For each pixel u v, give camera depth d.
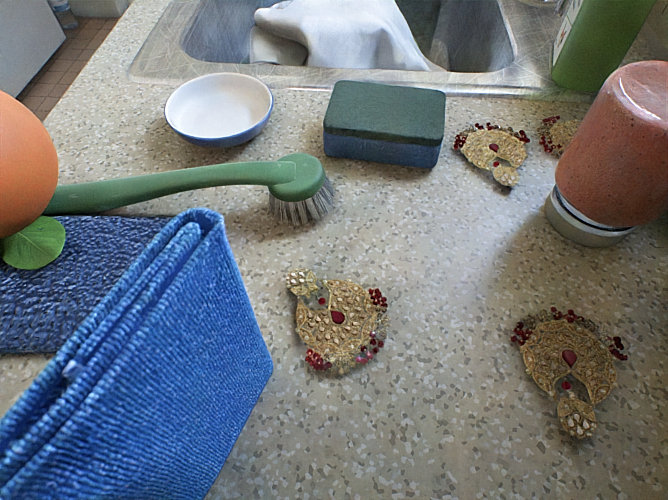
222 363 0.175
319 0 0.571
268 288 0.276
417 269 0.284
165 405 0.138
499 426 0.226
